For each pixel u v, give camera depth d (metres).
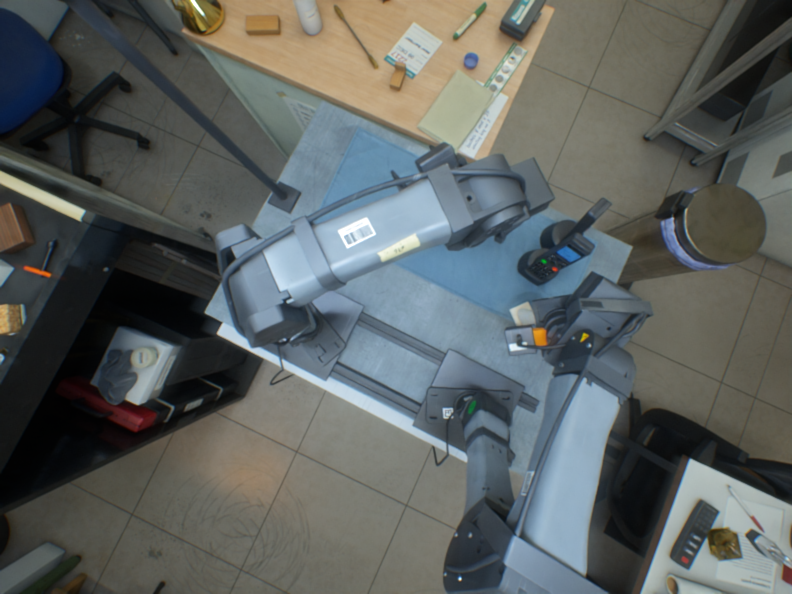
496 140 1.660
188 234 1.163
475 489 0.387
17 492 0.659
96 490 1.505
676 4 1.729
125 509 1.497
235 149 0.524
